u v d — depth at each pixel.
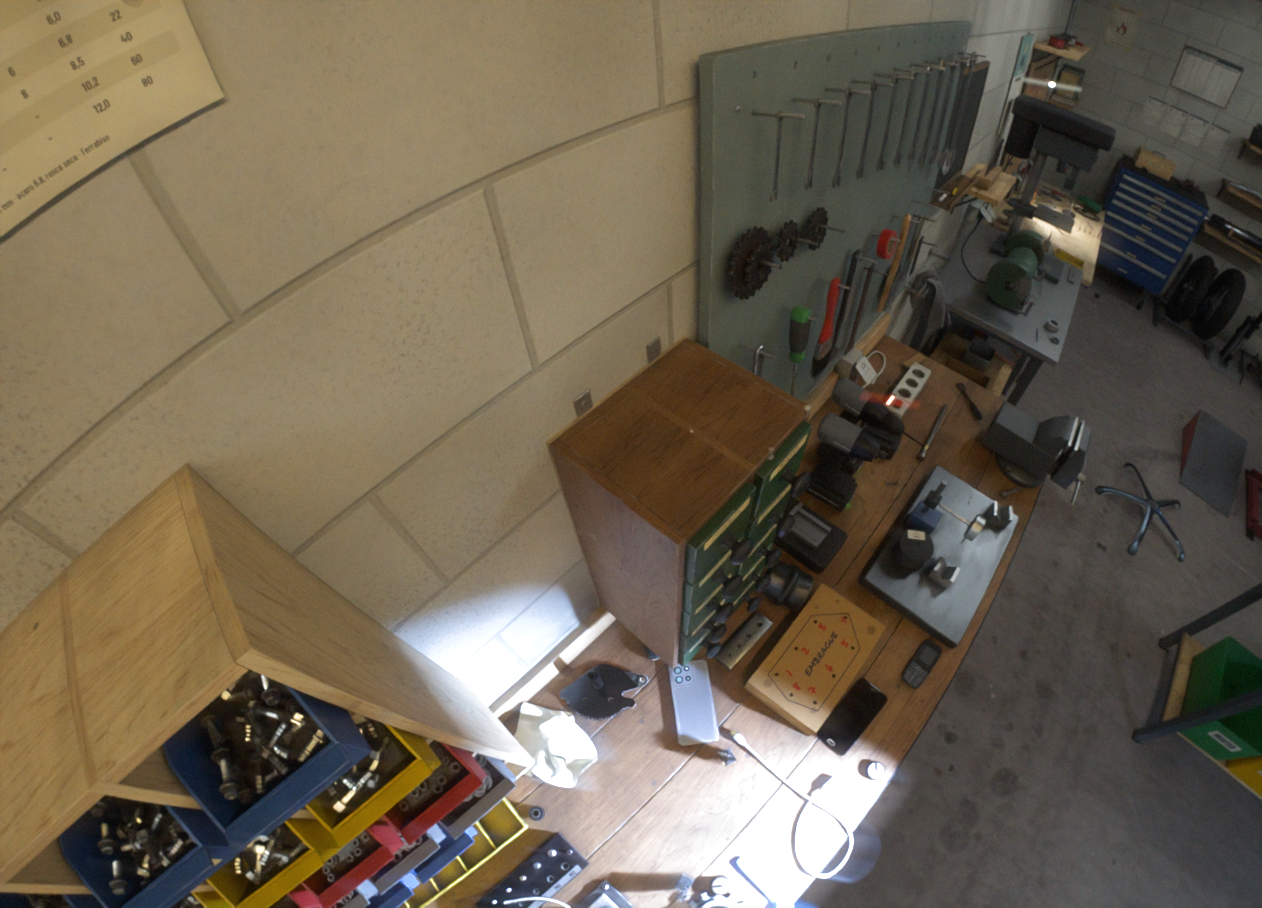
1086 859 1.085
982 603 0.949
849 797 0.770
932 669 0.887
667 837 0.775
